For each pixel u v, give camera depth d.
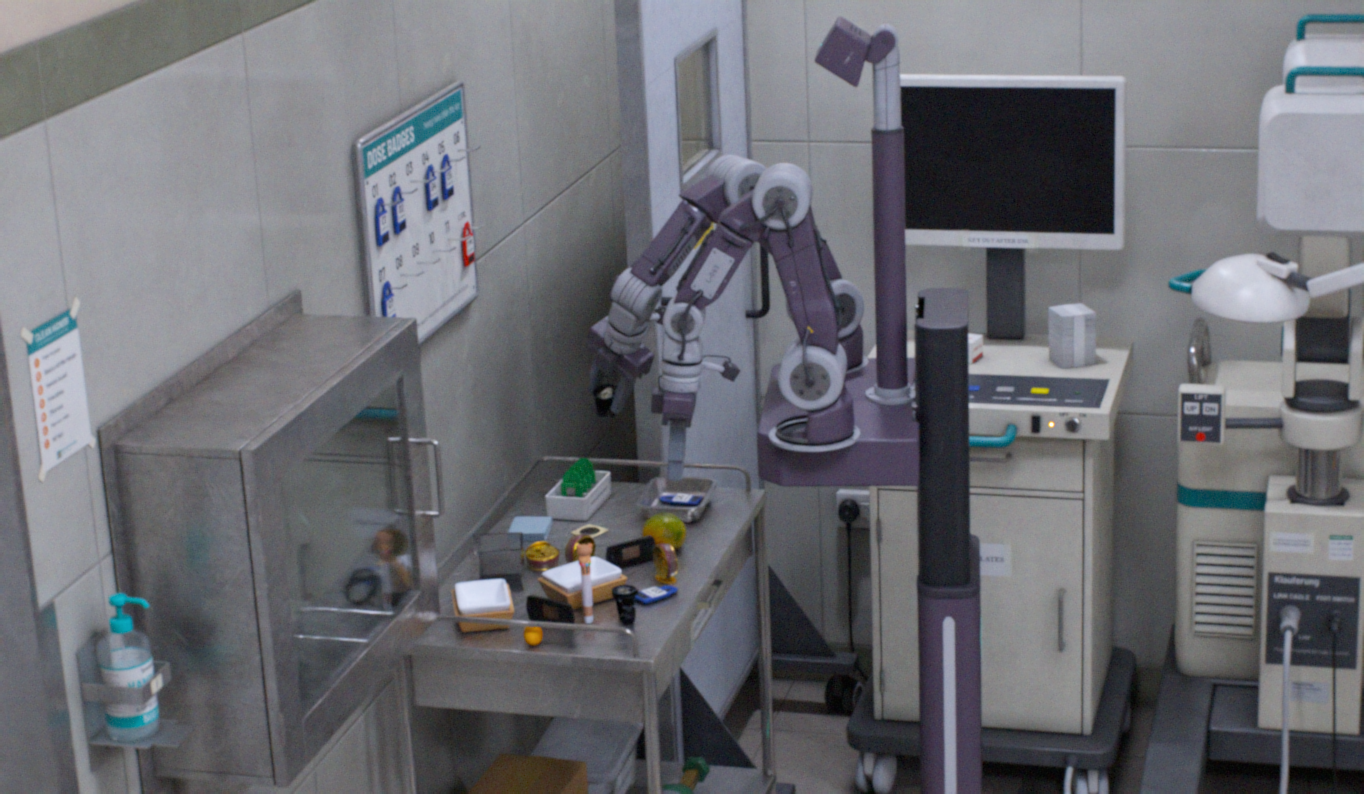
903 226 4.131
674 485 4.822
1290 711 5.145
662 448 4.956
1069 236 5.261
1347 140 4.524
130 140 3.430
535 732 5.237
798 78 5.573
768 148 5.642
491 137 4.830
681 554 4.541
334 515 4.044
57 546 3.282
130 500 3.426
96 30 3.325
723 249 3.971
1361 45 5.012
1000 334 5.451
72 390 3.299
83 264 3.318
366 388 3.725
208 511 3.399
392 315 4.309
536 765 4.641
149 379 3.512
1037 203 5.259
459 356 4.709
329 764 4.187
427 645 4.211
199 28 3.616
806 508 5.890
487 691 4.237
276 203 3.896
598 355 4.273
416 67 4.439
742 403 5.605
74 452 3.312
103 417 3.388
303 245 4.001
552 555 4.501
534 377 5.138
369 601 4.077
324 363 3.705
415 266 4.434
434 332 4.529
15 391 3.164
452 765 4.761
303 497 4.049
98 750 3.405
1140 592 5.737
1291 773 5.465
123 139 3.410
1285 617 5.037
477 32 4.731
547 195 5.171
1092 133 5.183
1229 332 5.496
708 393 5.312
